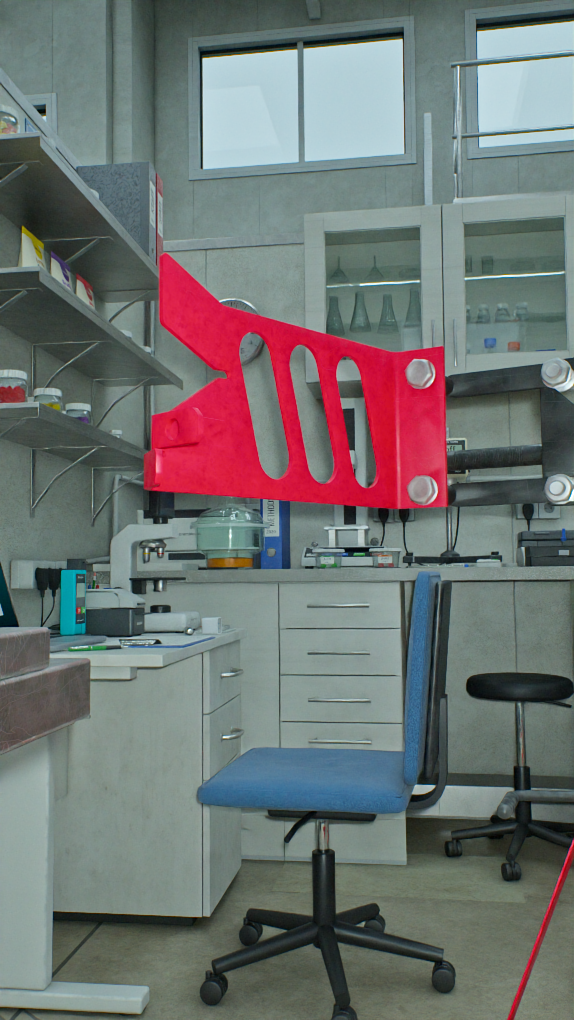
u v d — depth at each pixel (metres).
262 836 2.902
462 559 3.124
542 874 2.741
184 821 2.361
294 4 8.056
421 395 1.314
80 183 2.260
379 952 2.186
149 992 1.992
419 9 7.888
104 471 3.205
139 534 2.685
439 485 1.293
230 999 1.954
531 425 3.476
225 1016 1.881
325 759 2.162
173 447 1.029
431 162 7.203
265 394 3.637
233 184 8.022
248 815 2.913
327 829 2.067
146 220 2.894
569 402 1.324
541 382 1.332
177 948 2.221
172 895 2.352
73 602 2.354
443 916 2.410
